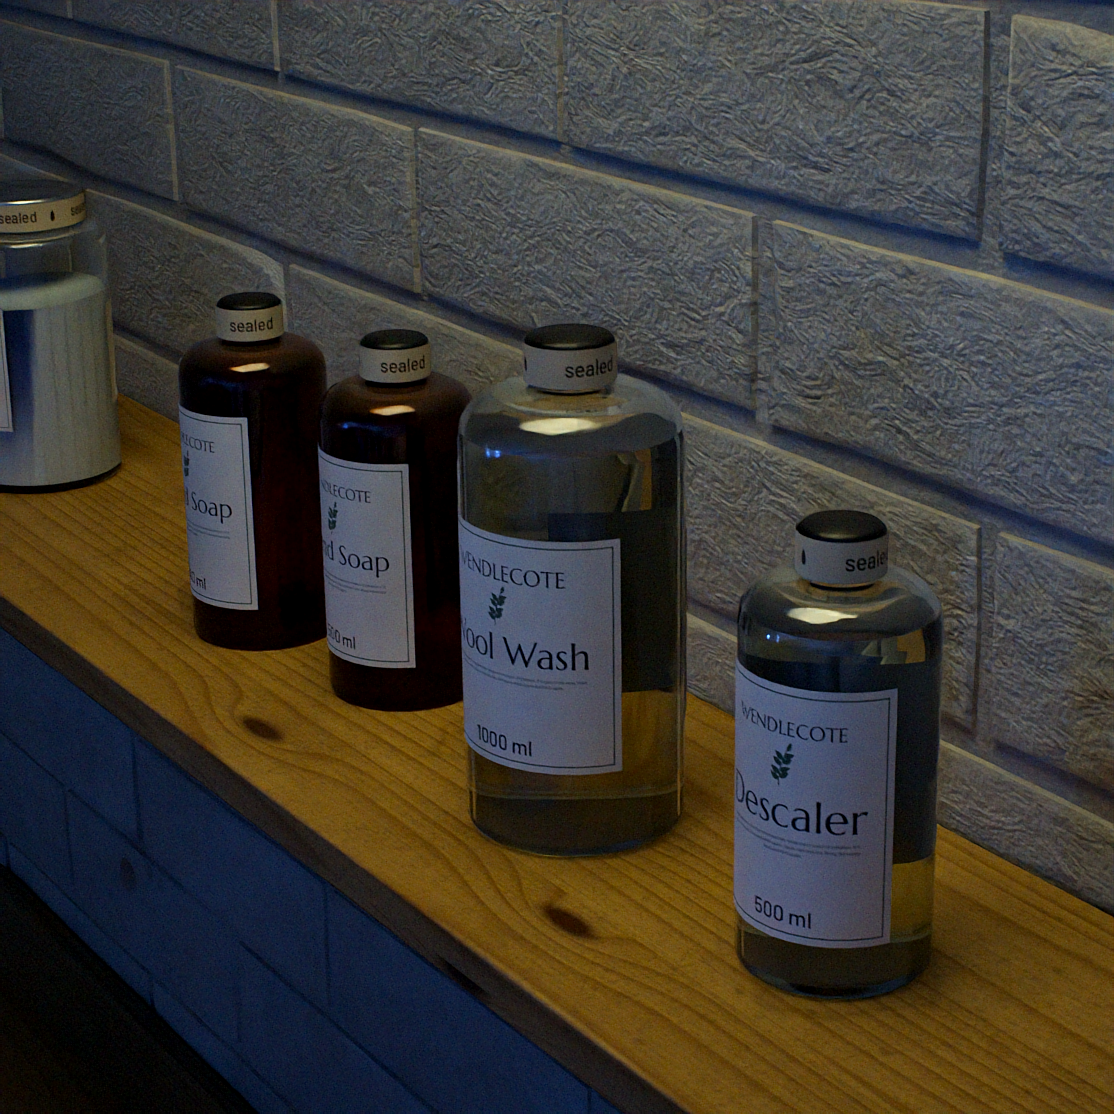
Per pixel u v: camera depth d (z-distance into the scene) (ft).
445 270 4.332
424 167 4.327
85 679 4.132
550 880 3.315
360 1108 5.308
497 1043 4.725
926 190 3.248
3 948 6.989
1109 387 3.034
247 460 4.011
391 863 3.371
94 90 5.475
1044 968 3.066
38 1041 6.692
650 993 3.025
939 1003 2.990
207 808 5.711
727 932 3.169
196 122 5.065
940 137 3.206
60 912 6.731
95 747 6.256
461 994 4.817
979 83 3.129
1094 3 2.956
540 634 3.267
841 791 2.904
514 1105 4.715
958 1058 2.870
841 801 2.908
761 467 3.667
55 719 6.464
